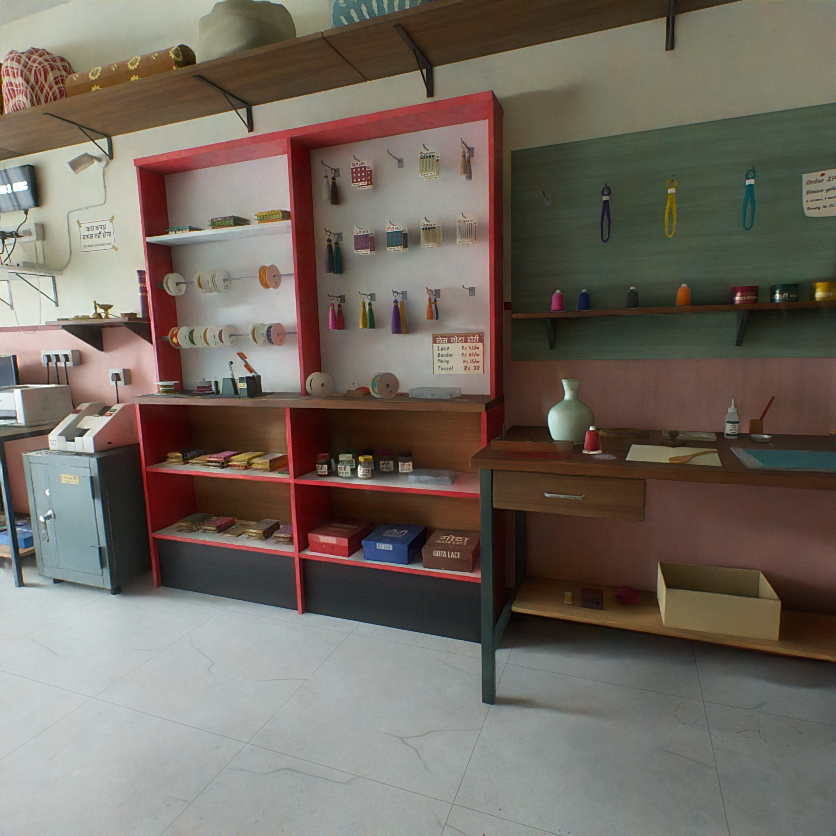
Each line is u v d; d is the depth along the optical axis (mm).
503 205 1992
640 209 1825
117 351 2791
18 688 1810
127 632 2148
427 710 1651
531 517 2133
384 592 2121
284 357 2414
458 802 1320
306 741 1535
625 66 1796
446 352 2136
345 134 2070
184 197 2482
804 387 1747
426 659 1915
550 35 1822
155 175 2457
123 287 2715
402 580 2084
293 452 2160
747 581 1845
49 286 2899
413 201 2101
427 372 2182
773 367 1769
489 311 2057
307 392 2257
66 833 1263
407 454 2183
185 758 1484
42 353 2923
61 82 2384
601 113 1841
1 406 2621
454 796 1338
